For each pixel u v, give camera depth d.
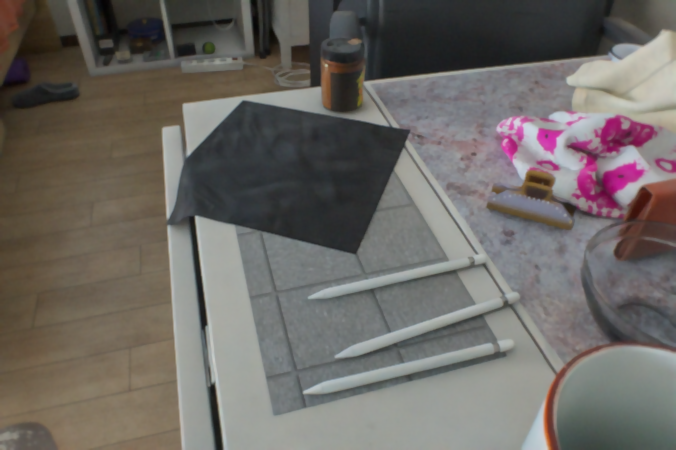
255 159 0.620
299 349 0.424
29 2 2.342
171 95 2.263
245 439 0.367
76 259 1.518
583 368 0.219
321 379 0.403
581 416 0.252
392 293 0.470
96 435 1.122
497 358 0.420
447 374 0.409
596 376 0.230
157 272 1.485
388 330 0.439
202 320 0.509
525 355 0.423
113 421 1.147
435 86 0.769
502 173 0.609
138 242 1.576
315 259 0.500
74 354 1.275
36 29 2.508
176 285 0.519
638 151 0.580
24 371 1.236
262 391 0.396
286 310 0.453
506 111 0.717
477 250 0.514
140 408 1.172
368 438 0.369
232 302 0.460
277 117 0.695
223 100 0.730
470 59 1.150
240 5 2.416
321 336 0.434
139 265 1.505
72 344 1.297
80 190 1.761
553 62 0.845
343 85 0.675
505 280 0.484
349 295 0.467
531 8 1.097
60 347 1.290
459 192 0.581
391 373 0.399
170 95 2.263
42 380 1.219
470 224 0.541
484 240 0.523
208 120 0.690
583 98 0.719
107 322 1.351
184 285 0.519
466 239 0.531
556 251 0.513
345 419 0.380
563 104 0.736
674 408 0.231
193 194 0.572
